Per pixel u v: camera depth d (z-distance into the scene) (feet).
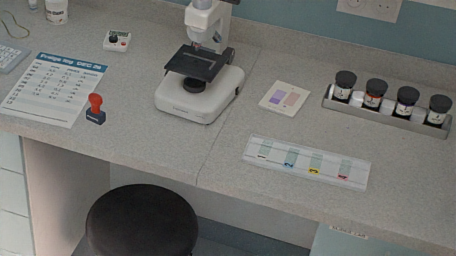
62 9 7.152
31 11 7.401
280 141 6.001
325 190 5.644
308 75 6.722
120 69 6.738
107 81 6.603
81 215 8.523
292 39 6.843
